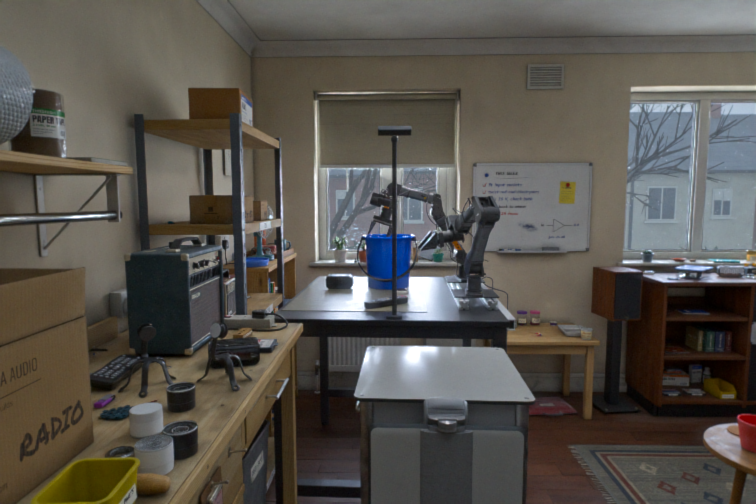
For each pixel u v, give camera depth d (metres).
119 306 1.734
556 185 3.519
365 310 2.112
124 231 1.830
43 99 1.111
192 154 2.463
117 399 1.172
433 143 3.629
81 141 1.575
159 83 2.109
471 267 2.228
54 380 0.852
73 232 1.535
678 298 3.546
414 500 1.171
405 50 3.456
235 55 3.152
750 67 3.416
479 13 2.925
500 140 3.510
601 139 3.491
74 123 1.540
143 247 1.907
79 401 0.919
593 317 3.619
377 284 2.619
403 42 3.413
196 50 2.514
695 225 3.710
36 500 0.631
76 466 0.719
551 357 3.657
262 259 2.888
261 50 3.478
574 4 2.796
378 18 3.000
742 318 3.117
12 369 0.759
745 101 3.627
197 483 0.855
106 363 1.434
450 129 3.616
